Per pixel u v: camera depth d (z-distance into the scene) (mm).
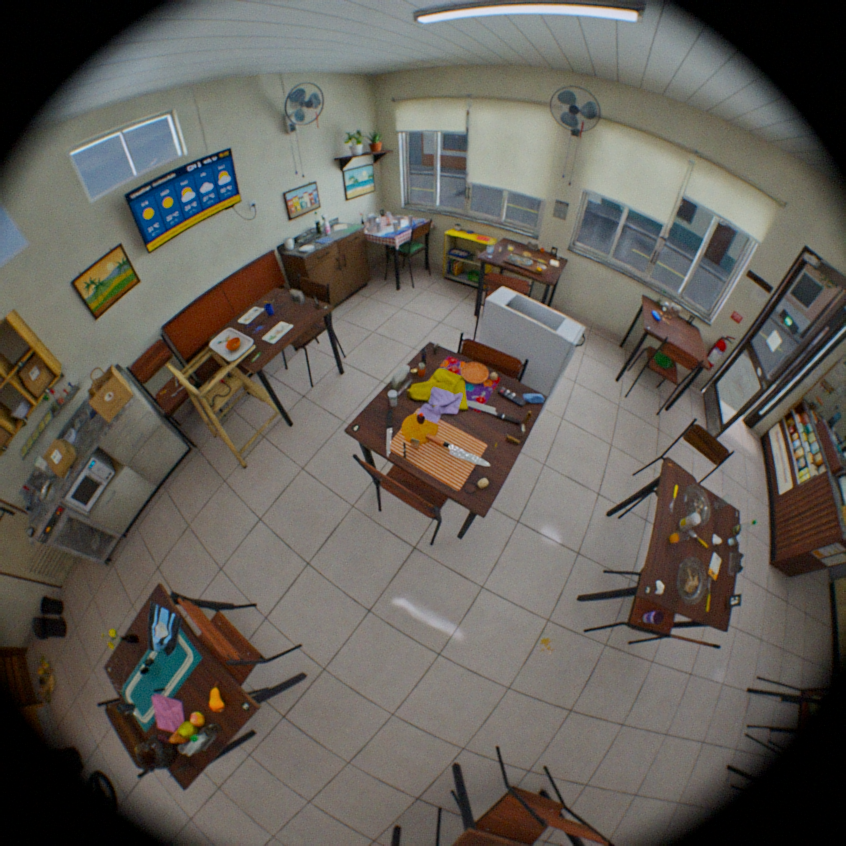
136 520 1799
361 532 1886
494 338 1892
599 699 1112
